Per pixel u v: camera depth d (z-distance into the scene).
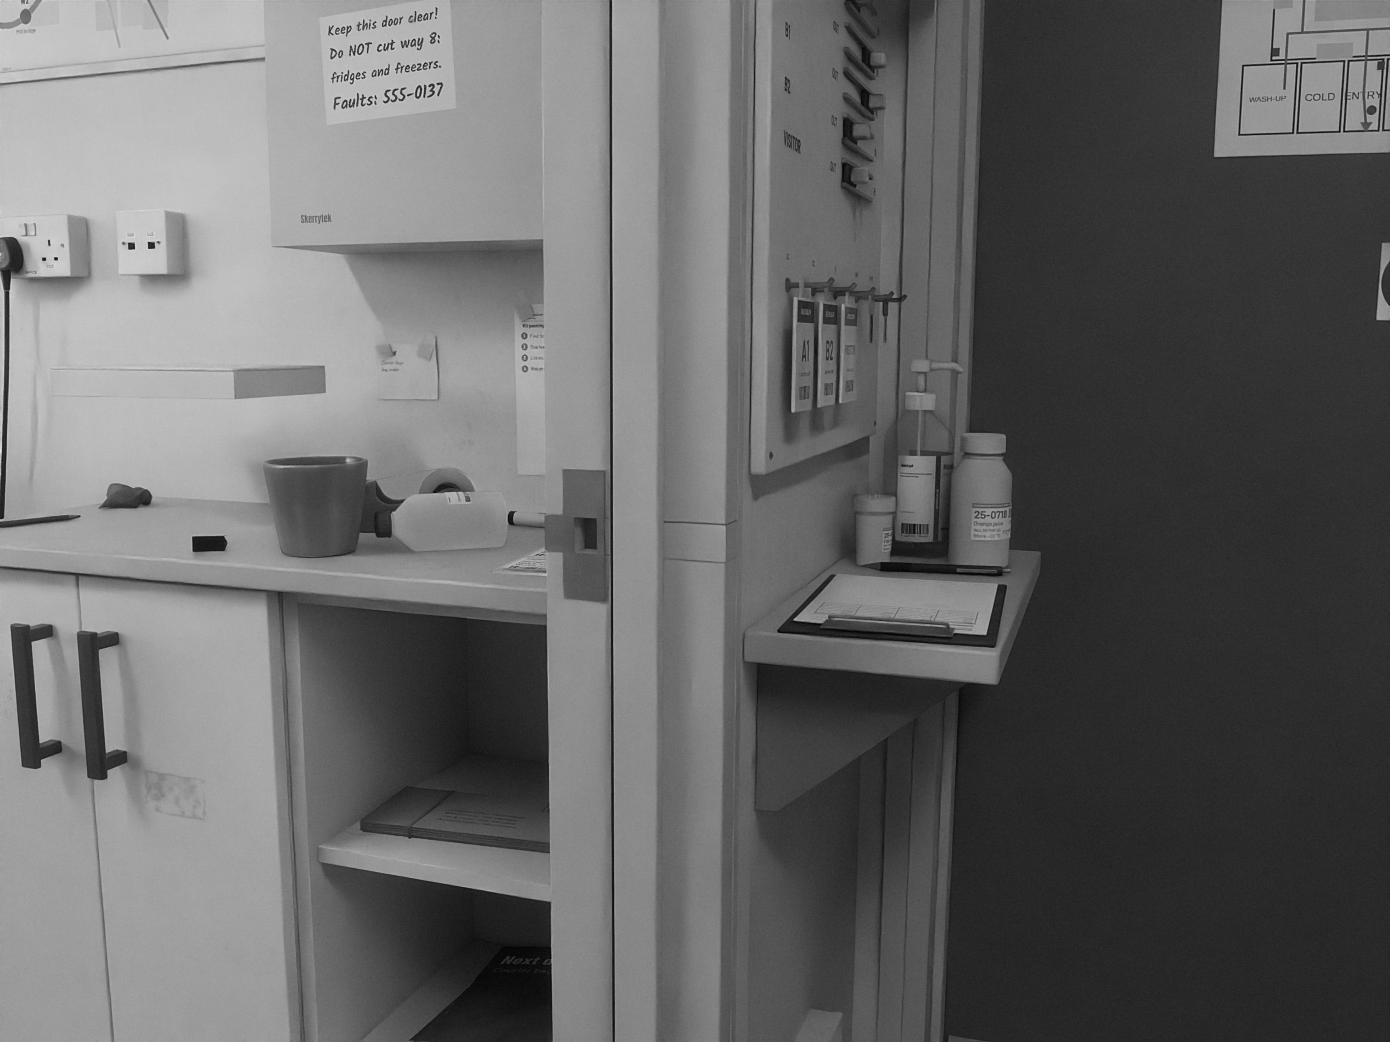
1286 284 1.305
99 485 1.779
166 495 1.741
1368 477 1.304
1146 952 1.451
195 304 1.679
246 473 1.690
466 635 1.588
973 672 0.900
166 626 1.286
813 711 0.989
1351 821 1.357
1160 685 1.405
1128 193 1.344
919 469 1.257
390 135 1.389
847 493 1.301
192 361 1.694
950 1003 1.540
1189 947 1.434
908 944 1.459
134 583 1.292
